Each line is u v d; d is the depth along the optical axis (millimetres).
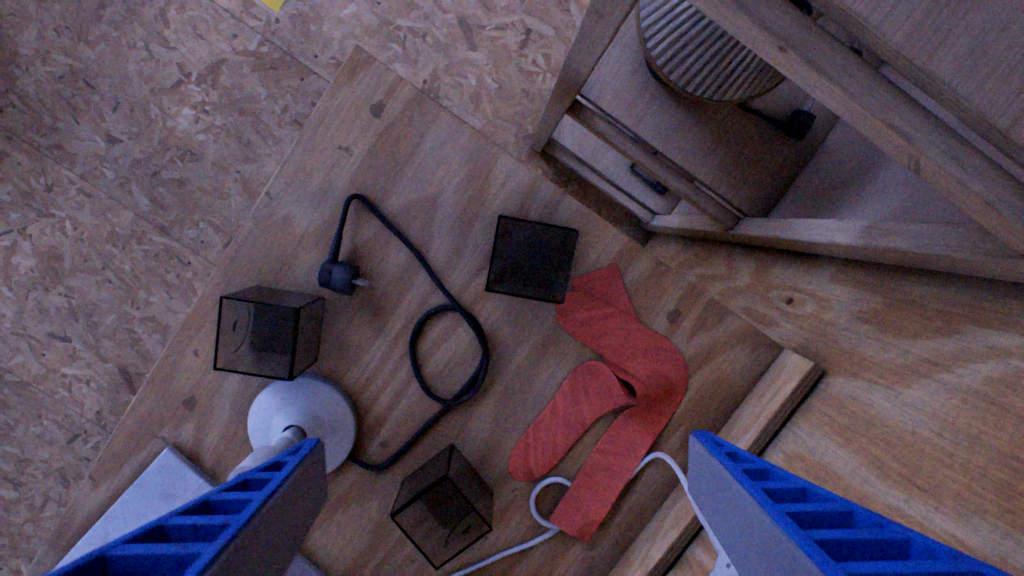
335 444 609
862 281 600
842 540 96
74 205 1454
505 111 1429
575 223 596
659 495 641
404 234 596
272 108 1423
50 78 1408
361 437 628
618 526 646
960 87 328
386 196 590
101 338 1504
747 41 362
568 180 1456
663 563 588
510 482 637
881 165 663
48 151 1434
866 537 96
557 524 631
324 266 569
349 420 610
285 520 121
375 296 605
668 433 630
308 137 581
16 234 1463
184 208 1457
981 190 354
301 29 1397
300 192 589
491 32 1402
